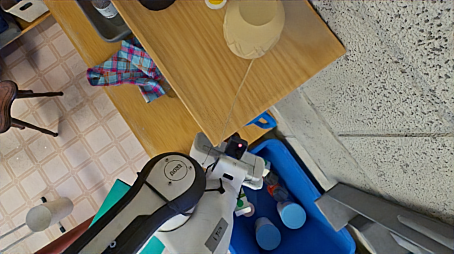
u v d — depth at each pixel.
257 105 0.227
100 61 0.657
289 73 0.229
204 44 0.233
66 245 0.985
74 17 0.668
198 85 0.230
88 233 0.195
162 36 0.235
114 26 0.661
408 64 0.188
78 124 1.513
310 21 0.233
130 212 0.213
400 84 0.204
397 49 0.189
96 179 1.483
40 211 1.360
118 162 1.490
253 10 0.174
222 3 0.231
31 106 1.528
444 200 0.247
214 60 0.232
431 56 0.164
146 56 0.616
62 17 0.669
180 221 0.282
